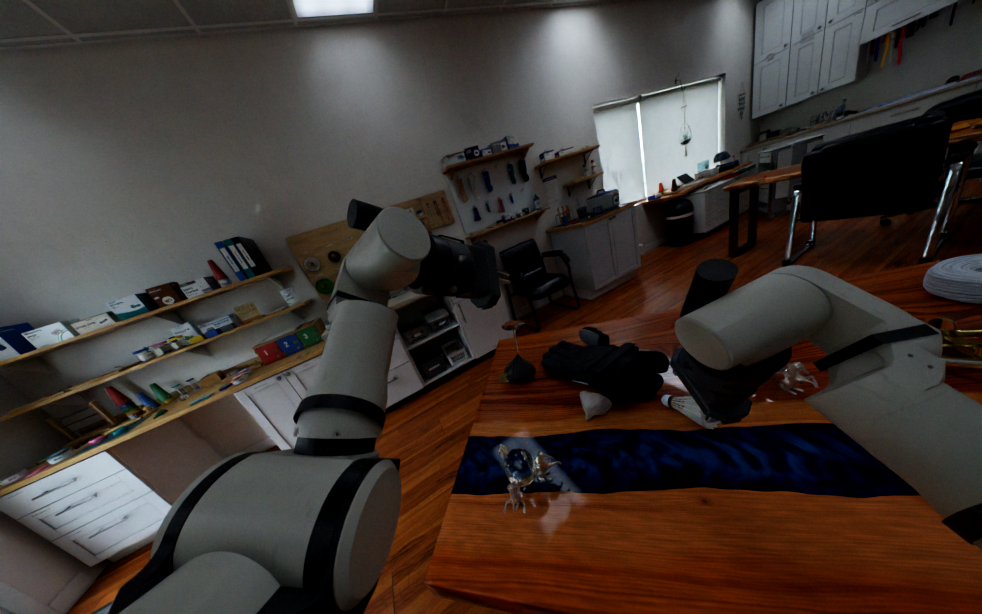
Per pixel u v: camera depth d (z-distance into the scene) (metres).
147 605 0.111
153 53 1.592
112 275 1.709
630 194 3.572
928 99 2.838
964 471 0.155
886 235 2.122
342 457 0.188
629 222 2.786
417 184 2.357
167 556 0.142
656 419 0.512
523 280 2.410
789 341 0.239
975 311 0.496
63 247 1.602
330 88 1.969
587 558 0.356
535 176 2.828
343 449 0.198
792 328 0.226
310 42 1.871
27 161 1.486
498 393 0.756
